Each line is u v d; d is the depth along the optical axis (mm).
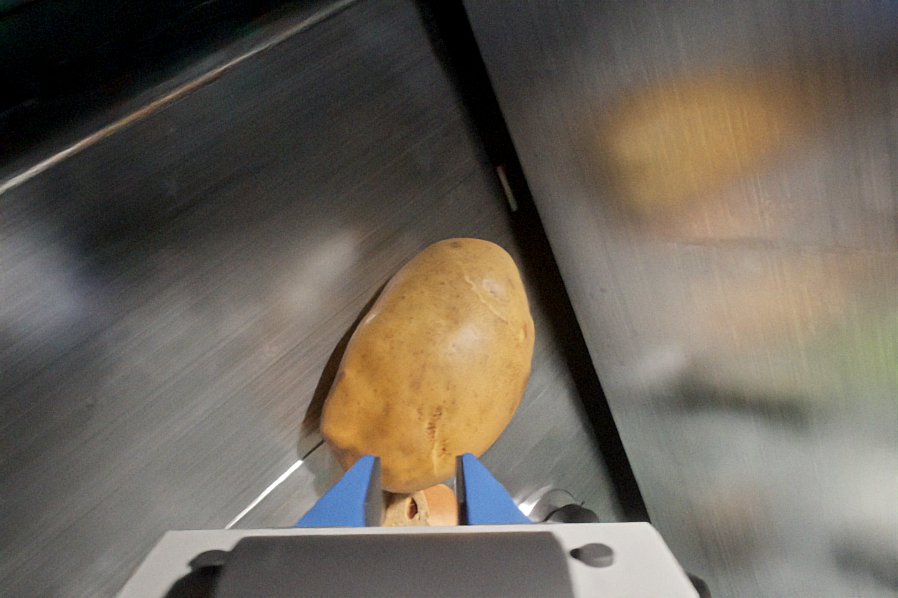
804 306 310
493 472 422
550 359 441
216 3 687
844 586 404
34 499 267
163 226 283
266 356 319
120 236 274
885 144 248
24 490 265
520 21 322
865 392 315
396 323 307
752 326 337
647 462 464
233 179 299
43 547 271
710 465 421
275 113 306
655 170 321
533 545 100
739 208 303
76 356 270
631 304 384
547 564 96
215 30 312
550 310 462
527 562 97
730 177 297
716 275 333
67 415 270
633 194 338
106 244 271
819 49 244
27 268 255
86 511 280
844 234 278
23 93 1013
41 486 268
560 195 372
